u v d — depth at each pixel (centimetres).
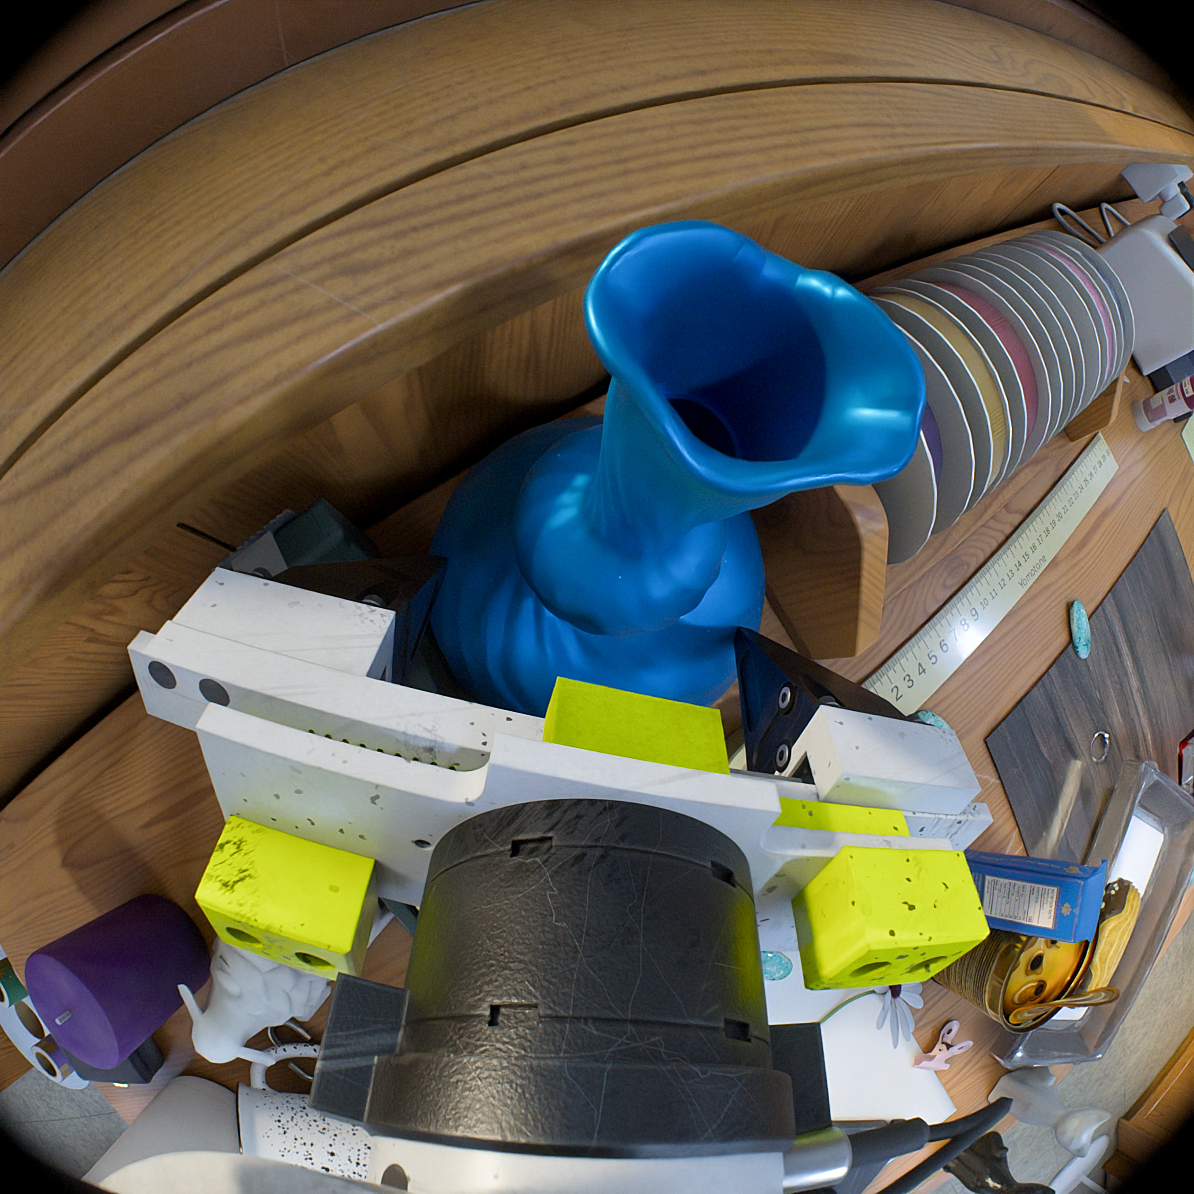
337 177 10.8
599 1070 5.1
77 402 9.7
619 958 6.5
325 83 11.2
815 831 9.9
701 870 8.0
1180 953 124.3
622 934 6.8
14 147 6.4
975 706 28.9
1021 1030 19.7
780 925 11.0
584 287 20.8
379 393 19.8
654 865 7.7
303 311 10.4
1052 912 18.5
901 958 8.1
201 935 23.5
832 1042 26.1
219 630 10.0
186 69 8.7
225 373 10.1
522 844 8.2
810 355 7.1
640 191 11.4
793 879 9.9
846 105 12.8
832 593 22.2
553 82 11.7
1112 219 37.9
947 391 17.1
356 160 10.9
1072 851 28.5
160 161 10.5
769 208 13.4
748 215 13.3
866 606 21.0
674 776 8.8
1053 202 35.7
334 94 11.1
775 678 15.7
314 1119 17.9
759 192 12.3
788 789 12.0
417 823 9.1
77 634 18.8
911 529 19.6
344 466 23.2
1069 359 18.6
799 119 12.4
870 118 12.8
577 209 11.2
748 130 12.1
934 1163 5.2
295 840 9.7
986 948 22.3
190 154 10.6
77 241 10.0
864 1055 26.1
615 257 5.8
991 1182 19.9
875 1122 25.2
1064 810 28.7
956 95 13.8
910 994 25.1
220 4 7.3
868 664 28.5
